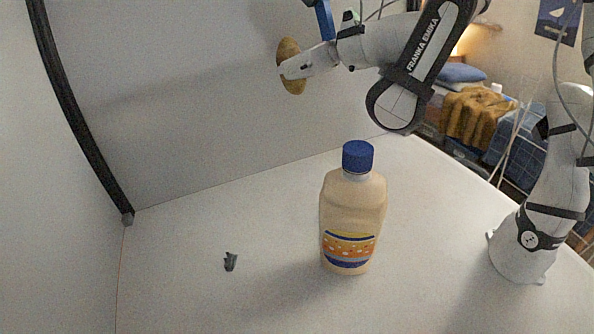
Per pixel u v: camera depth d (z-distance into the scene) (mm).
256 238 540
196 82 527
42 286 219
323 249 415
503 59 1885
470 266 421
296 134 728
